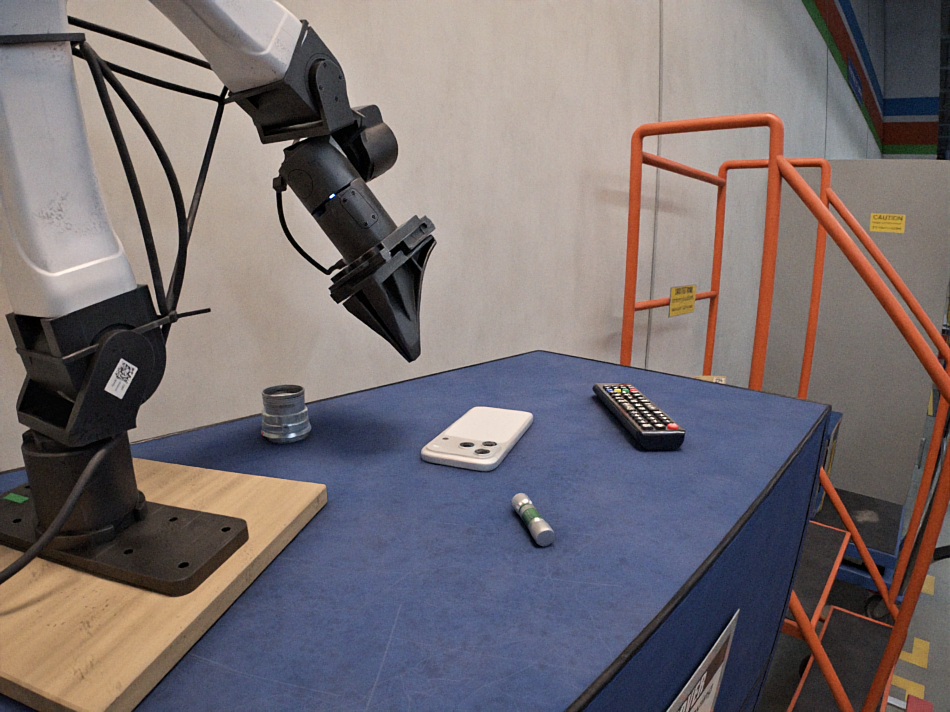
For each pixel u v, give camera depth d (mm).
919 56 5144
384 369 794
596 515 377
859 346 1969
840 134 3284
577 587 295
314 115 403
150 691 208
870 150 4743
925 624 1494
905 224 1775
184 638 232
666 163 1128
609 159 1144
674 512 378
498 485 426
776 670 1399
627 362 1137
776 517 458
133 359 281
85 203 259
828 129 2937
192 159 550
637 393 608
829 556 1183
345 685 222
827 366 2072
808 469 553
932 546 751
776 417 585
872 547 1491
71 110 243
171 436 518
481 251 901
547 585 297
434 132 786
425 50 746
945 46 8257
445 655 243
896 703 1014
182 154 541
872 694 832
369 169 484
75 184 253
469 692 220
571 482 430
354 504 392
